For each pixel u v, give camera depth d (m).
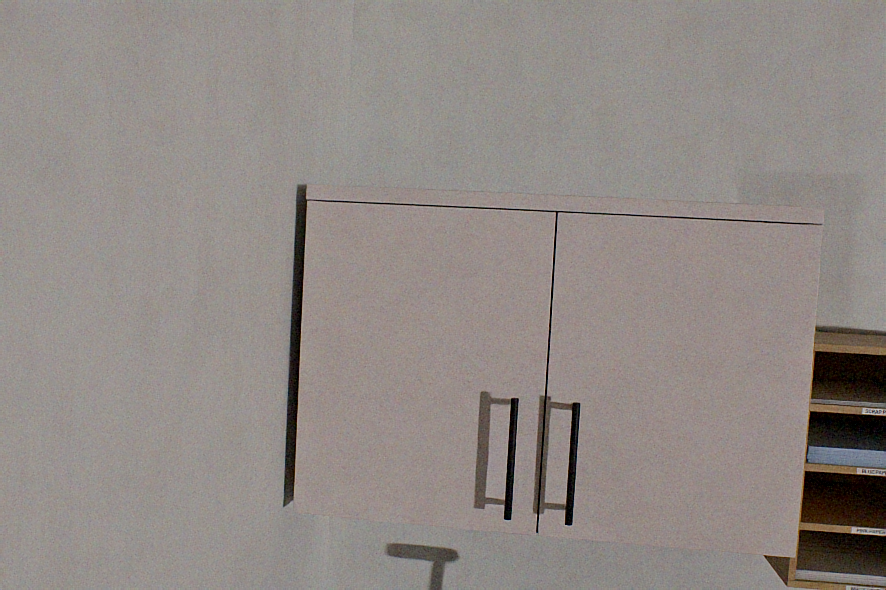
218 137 1.008
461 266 1.291
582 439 1.279
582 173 1.597
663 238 1.251
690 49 1.561
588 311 1.269
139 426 0.848
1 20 0.593
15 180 0.623
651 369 1.261
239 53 1.058
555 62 1.595
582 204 1.264
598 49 1.583
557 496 1.288
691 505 1.262
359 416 1.323
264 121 1.168
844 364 1.542
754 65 1.548
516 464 1.294
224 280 1.056
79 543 0.743
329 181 1.539
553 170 1.604
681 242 1.247
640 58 1.574
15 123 0.618
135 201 0.812
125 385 0.814
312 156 1.418
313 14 1.370
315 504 1.338
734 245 1.238
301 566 1.501
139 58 0.801
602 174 1.592
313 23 1.373
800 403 1.235
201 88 0.949
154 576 0.901
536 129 1.605
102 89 0.738
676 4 1.561
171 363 0.916
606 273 1.264
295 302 1.371
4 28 0.597
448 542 1.662
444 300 1.297
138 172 0.815
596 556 1.625
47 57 0.652
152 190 0.846
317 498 1.337
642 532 1.273
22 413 0.649
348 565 1.691
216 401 1.053
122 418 0.812
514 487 1.296
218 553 1.088
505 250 1.282
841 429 1.436
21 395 0.646
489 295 1.288
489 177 1.620
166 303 0.895
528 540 1.641
